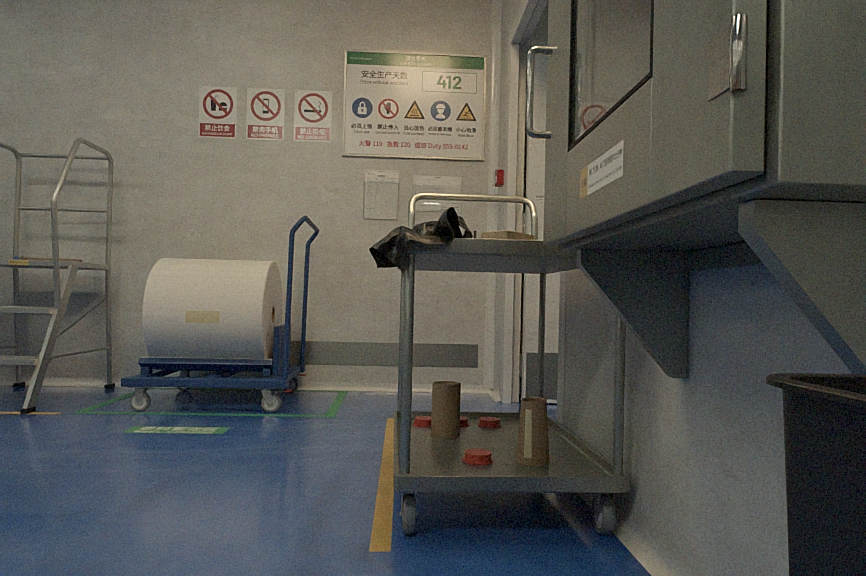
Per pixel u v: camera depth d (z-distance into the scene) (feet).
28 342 12.103
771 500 3.073
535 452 5.296
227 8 12.380
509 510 5.477
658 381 4.460
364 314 12.438
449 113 12.542
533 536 4.882
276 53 12.417
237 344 10.031
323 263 12.410
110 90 12.244
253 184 12.360
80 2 12.237
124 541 4.587
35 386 9.444
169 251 12.261
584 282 6.350
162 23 12.312
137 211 12.240
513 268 6.412
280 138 12.388
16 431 8.074
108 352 11.813
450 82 12.551
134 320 12.210
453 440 6.198
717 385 3.626
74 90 12.209
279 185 12.386
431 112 12.524
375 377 12.432
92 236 12.190
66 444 7.452
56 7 12.213
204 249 12.296
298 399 11.141
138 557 4.315
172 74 12.309
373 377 12.430
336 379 12.393
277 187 12.383
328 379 12.385
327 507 5.440
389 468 6.726
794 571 1.036
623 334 4.790
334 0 12.489
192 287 9.954
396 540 4.733
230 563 4.255
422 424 6.820
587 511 5.501
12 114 12.144
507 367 11.248
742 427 3.350
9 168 12.128
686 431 4.004
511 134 11.307
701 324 3.839
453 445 5.983
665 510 4.289
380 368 12.440
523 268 6.366
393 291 12.473
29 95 12.165
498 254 4.691
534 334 11.261
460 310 12.535
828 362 2.687
